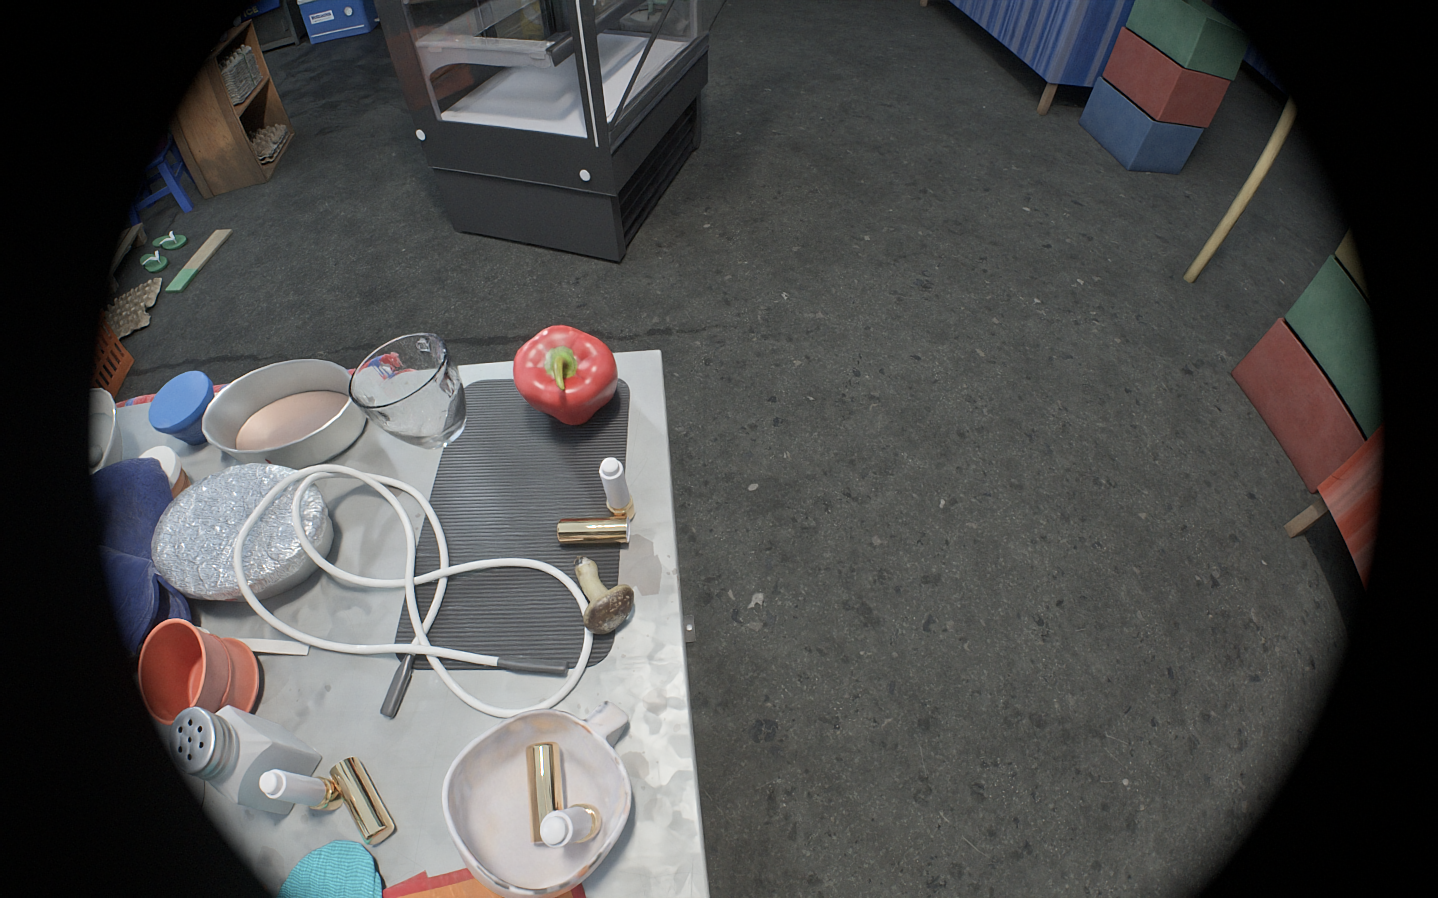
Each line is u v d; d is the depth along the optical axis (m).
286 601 0.392
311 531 0.381
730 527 1.329
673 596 0.410
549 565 0.413
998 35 2.944
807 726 1.083
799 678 1.136
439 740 0.346
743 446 1.467
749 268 1.895
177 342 1.633
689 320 1.737
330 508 0.440
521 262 1.878
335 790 0.312
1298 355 1.443
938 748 1.062
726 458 1.443
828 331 1.730
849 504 1.377
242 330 1.667
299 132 2.480
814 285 1.855
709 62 2.944
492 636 0.386
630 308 1.760
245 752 0.271
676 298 1.794
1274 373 1.536
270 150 2.260
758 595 1.235
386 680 0.365
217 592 0.349
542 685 0.370
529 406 0.505
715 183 2.200
